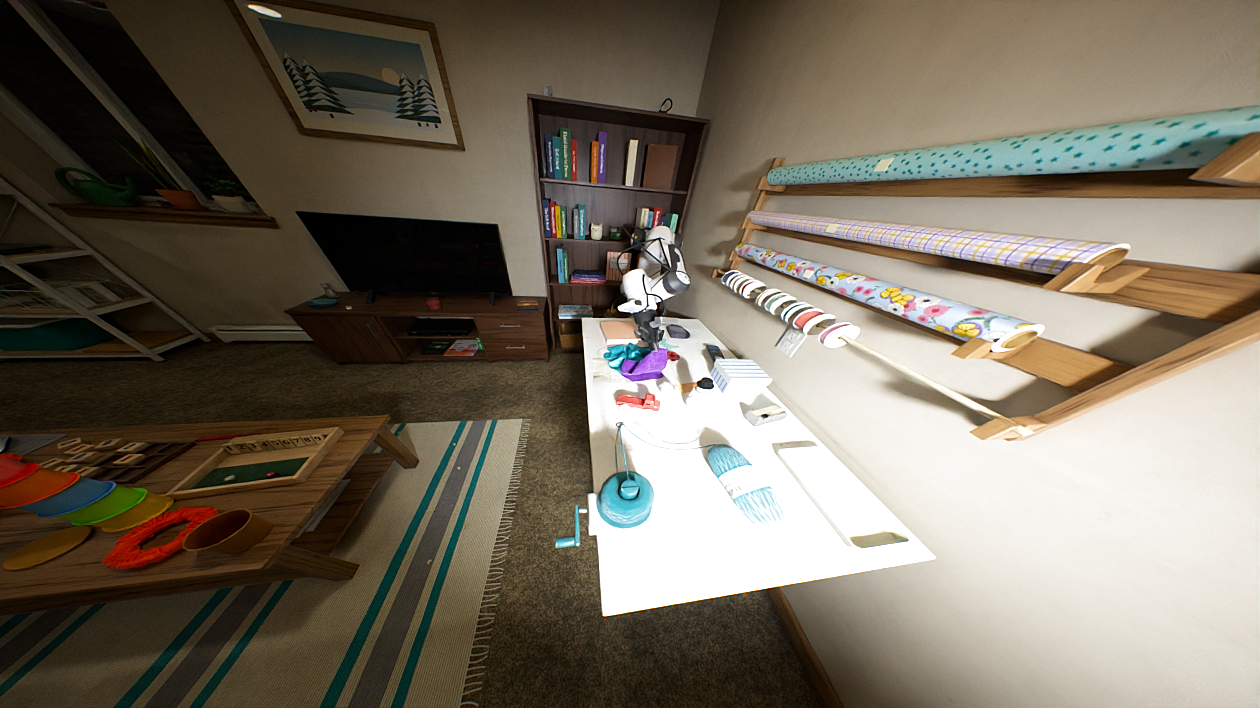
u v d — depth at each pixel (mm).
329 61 1160
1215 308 271
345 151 1375
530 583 917
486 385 1812
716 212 1251
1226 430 276
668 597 412
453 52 1191
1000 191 406
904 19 534
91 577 582
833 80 681
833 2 677
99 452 826
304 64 1157
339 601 840
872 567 469
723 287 1205
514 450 1374
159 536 654
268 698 677
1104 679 343
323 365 1866
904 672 556
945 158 413
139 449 827
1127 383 310
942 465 492
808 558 473
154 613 788
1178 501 299
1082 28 349
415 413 1546
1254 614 266
